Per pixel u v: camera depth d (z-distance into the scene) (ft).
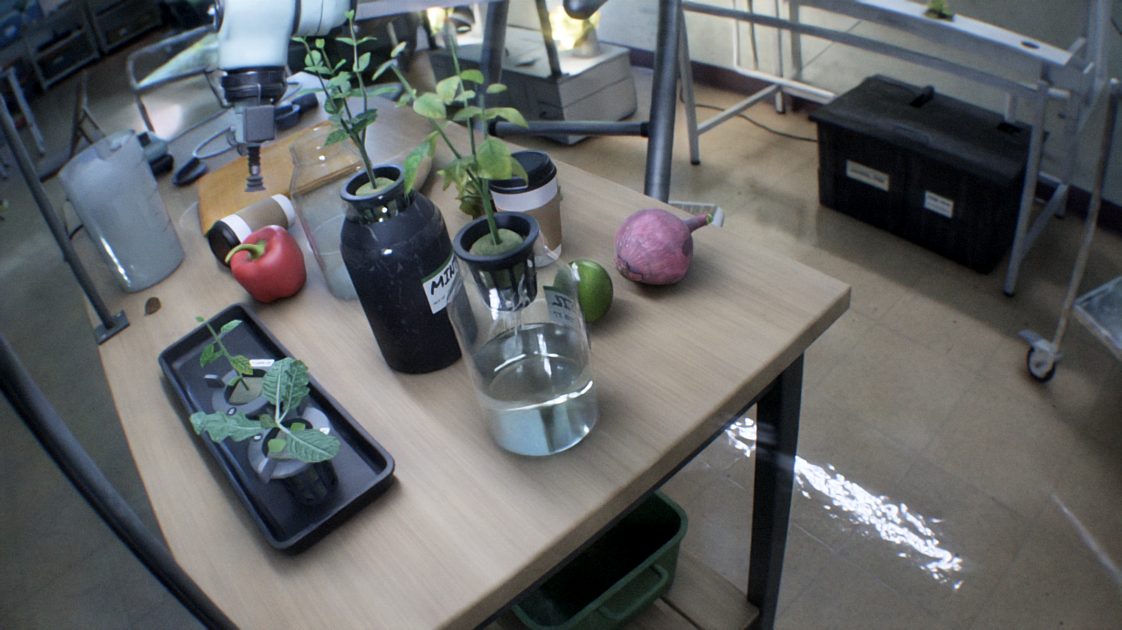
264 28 2.175
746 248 2.302
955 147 5.620
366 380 2.157
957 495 4.267
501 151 1.325
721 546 4.433
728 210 7.243
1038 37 5.511
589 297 2.037
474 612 1.544
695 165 8.044
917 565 3.977
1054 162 6.112
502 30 5.373
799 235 6.720
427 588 1.576
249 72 2.214
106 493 1.026
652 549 3.581
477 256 1.504
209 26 6.216
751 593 3.224
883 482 4.503
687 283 2.222
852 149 6.277
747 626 3.256
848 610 3.883
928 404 4.897
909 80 7.130
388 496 1.802
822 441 4.880
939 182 5.663
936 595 3.785
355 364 2.224
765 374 1.926
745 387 1.881
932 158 5.549
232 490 1.905
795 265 2.193
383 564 1.645
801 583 4.102
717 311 2.100
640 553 3.613
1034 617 3.451
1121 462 4.016
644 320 2.130
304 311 2.501
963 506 4.191
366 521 1.752
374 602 1.566
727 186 7.594
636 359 2.014
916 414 4.857
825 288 2.087
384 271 1.889
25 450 6.459
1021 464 4.290
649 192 4.873
